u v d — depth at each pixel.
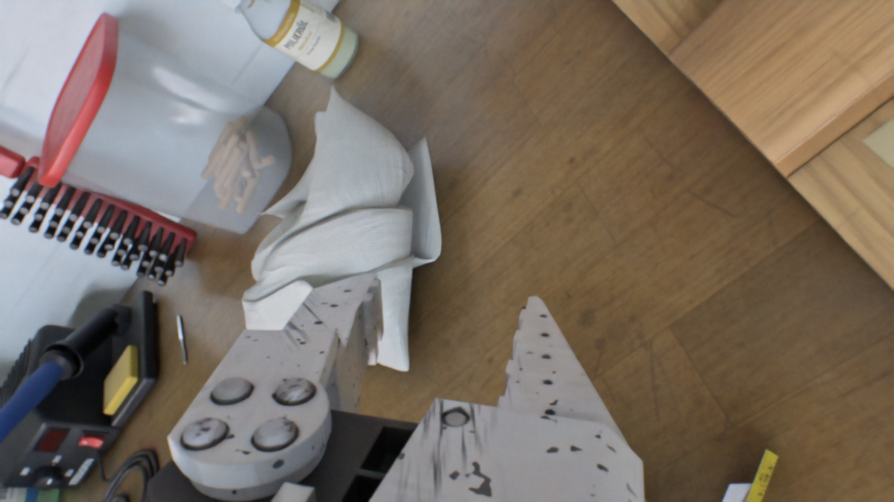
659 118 0.260
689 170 0.243
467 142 0.346
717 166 0.235
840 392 0.185
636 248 0.249
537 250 0.286
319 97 0.496
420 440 0.088
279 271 0.338
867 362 0.183
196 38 0.518
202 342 0.517
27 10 0.464
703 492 0.204
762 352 0.204
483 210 0.320
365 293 0.153
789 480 0.188
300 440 0.083
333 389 0.112
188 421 0.087
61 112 0.457
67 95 0.460
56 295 0.682
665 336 0.230
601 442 0.087
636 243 0.250
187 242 0.586
